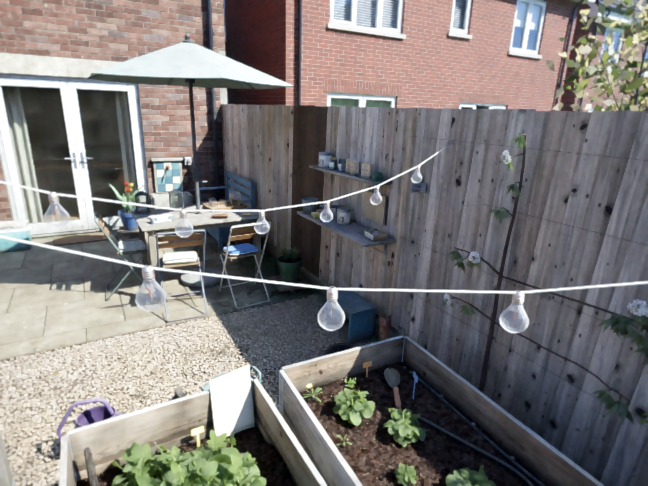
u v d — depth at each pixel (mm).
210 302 3993
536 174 2057
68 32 5216
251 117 5338
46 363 2982
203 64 3319
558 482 1615
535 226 2107
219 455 1630
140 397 2667
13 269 4602
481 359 2518
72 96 5457
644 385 1756
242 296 4143
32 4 4970
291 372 2099
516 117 2116
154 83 4487
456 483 1591
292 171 4469
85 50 5349
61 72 5288
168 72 3169
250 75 3602
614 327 1683
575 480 1550
